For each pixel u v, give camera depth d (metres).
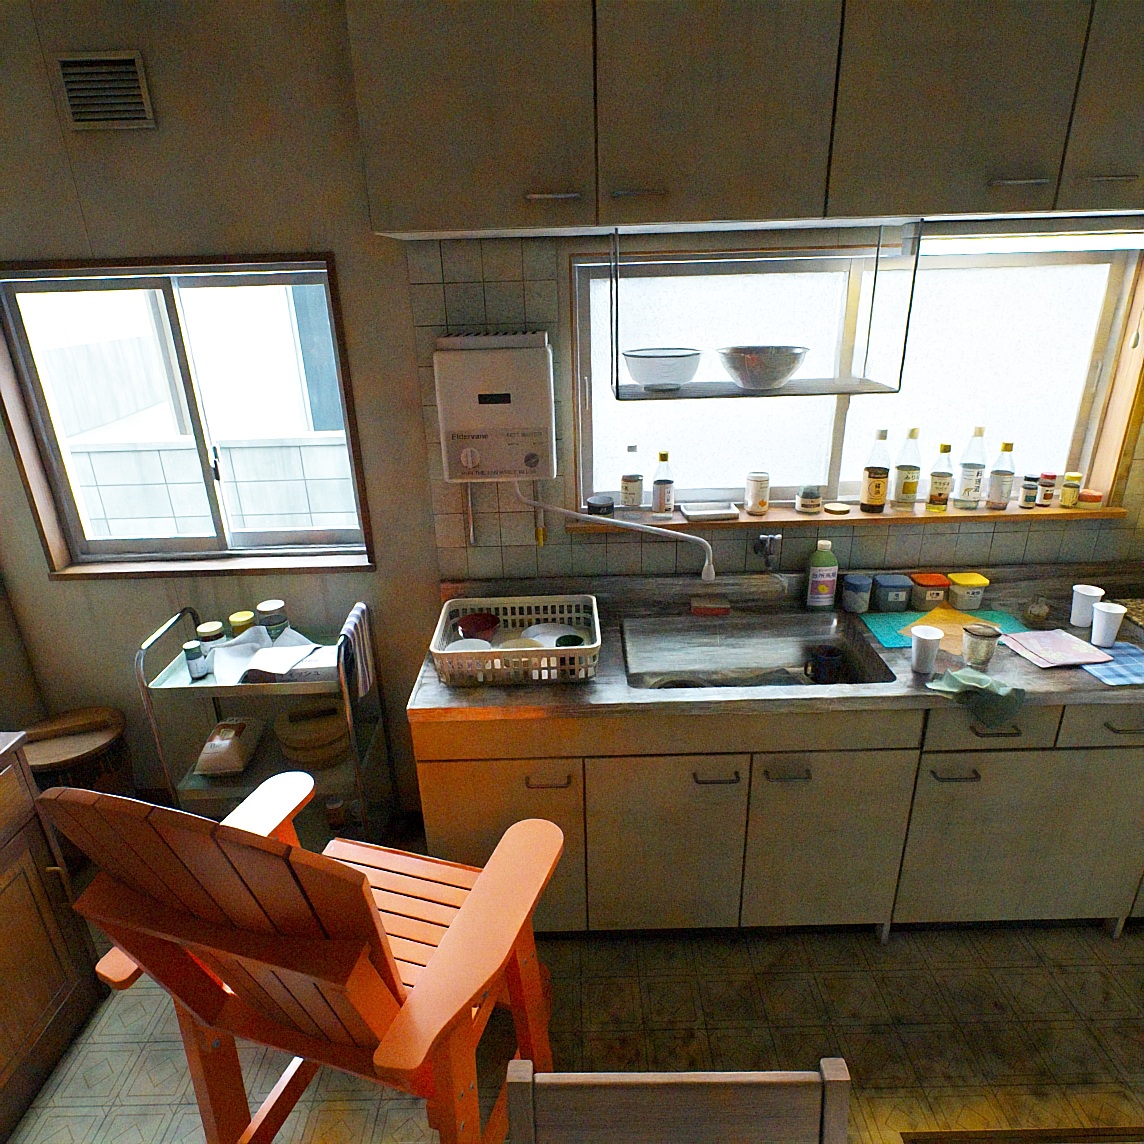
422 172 1.471
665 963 1.996
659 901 1.949
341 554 2.230
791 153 1.461
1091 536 2.138
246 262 1.854
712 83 1.417
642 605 2.185
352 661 2.017
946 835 1.871
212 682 1.957
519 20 1.378
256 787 1.997
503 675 1.785
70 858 2.127
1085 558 2.163
